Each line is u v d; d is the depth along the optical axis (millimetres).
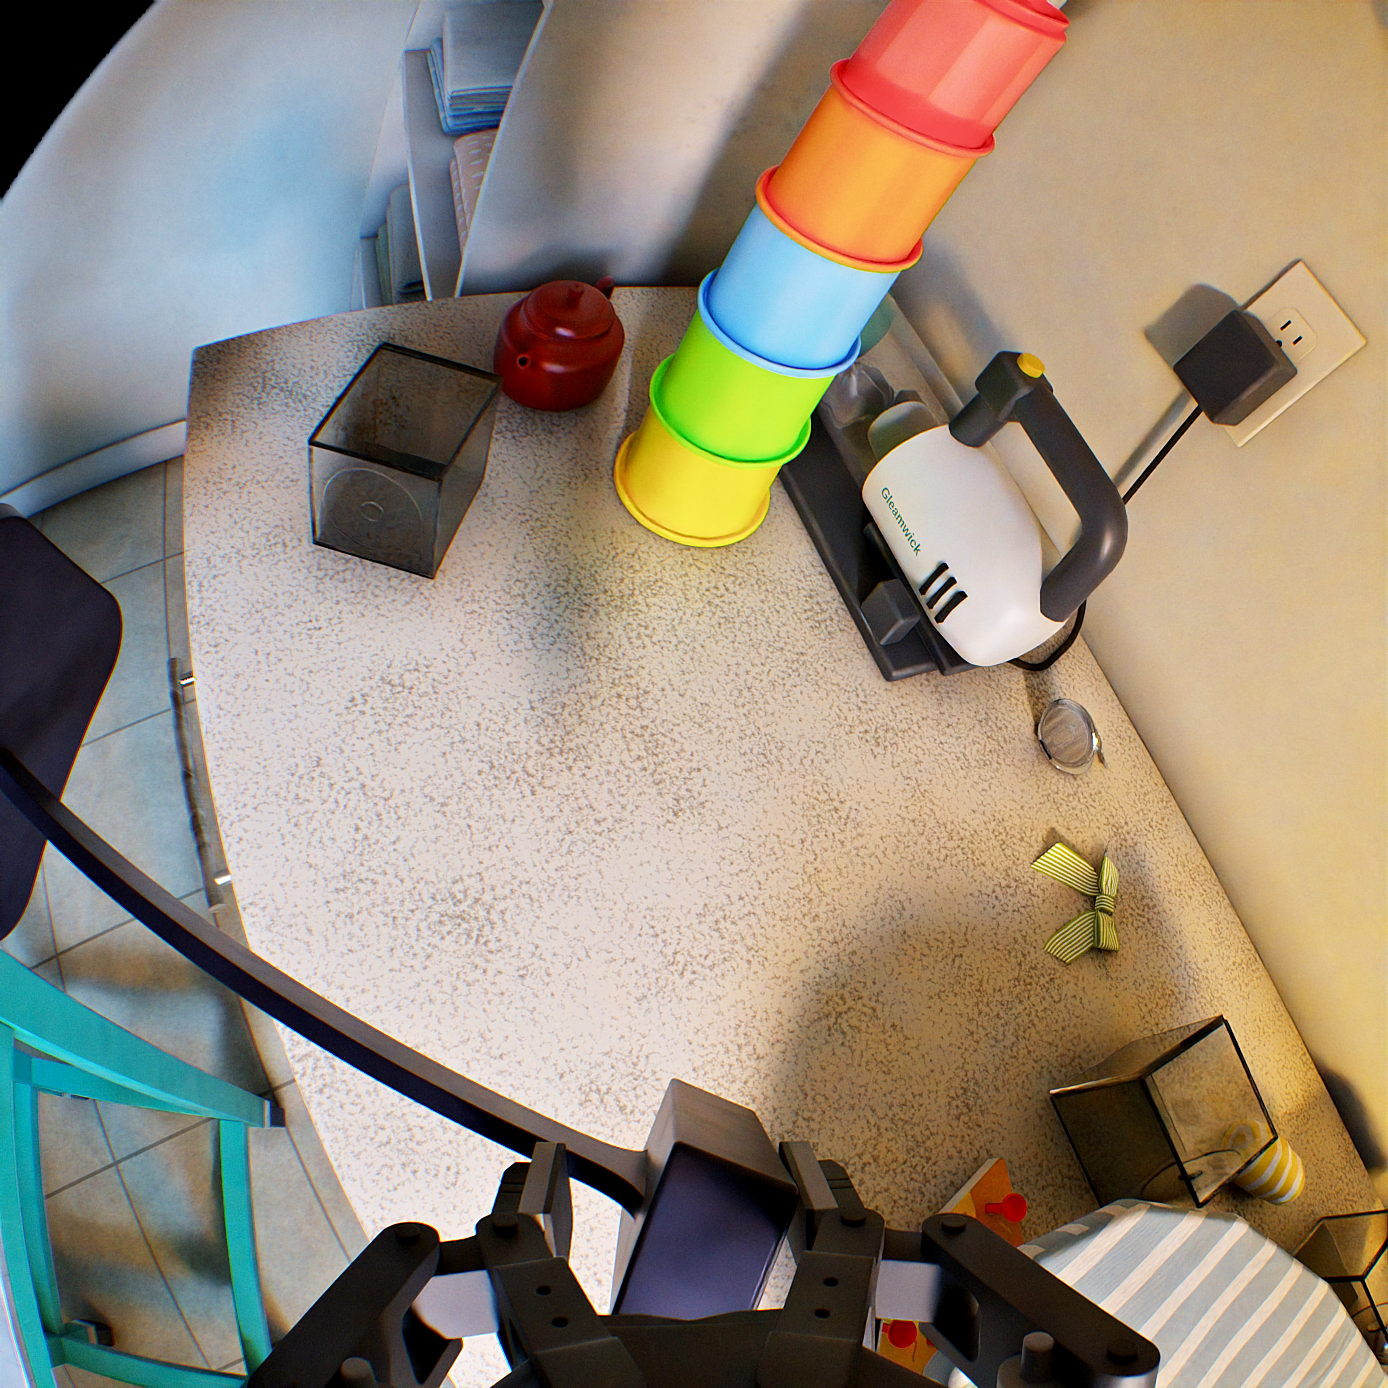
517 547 395
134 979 709
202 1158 702
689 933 384
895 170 276
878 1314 146
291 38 413
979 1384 134
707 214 508
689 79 379
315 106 564
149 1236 599
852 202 288
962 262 604
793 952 412
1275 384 462
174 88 302
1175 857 603
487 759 352
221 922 828
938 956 460
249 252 704
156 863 778
